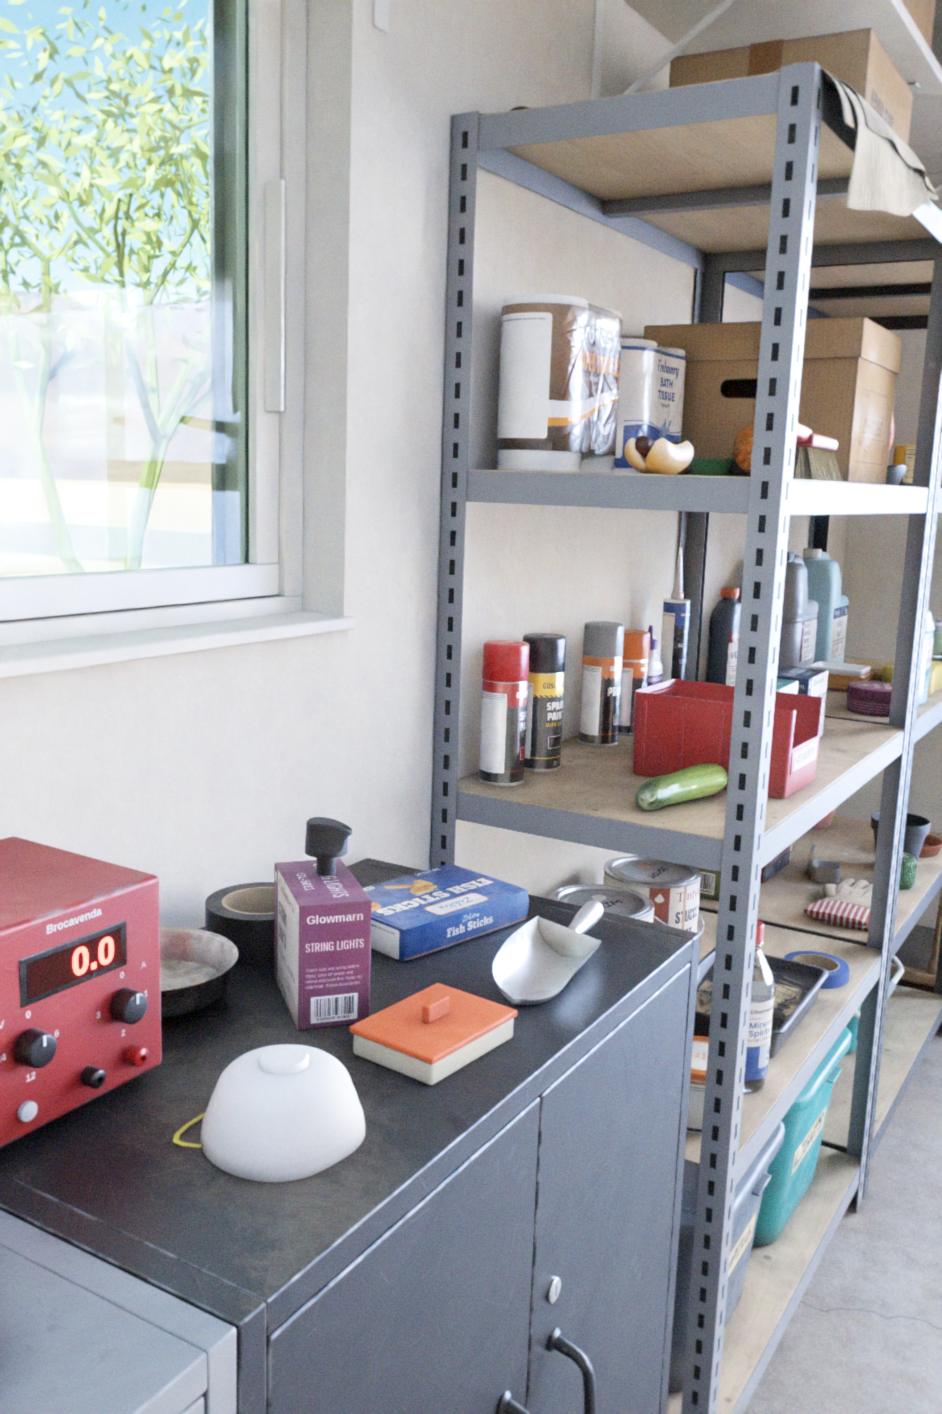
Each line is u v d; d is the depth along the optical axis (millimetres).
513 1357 1025
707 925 2383
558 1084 1037
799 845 2946
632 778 1748
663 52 2024
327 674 1434
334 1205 804
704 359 1954
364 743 1518
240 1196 810
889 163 1440
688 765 1722
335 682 1450
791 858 2839
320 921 1043
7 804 1059
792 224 1316
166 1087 951
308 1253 753
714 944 2285
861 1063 2340
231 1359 685
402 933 1208
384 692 1542
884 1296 2110
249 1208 797
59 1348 665
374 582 1494
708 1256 1547
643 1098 1227
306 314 1415
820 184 1711
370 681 1513
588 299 1898
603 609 2090
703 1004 1981
